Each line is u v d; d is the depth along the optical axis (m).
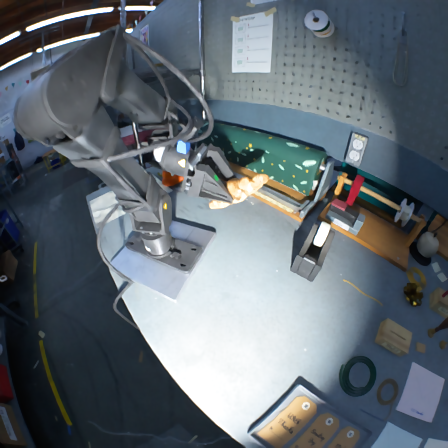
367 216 0.507
